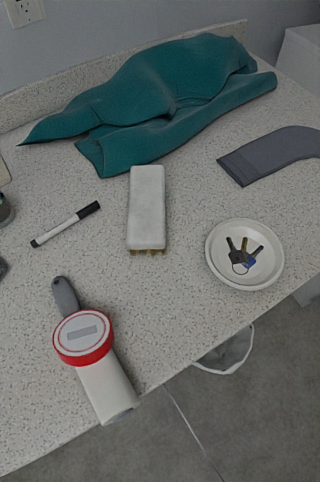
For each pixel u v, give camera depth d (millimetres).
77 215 451
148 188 432
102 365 307
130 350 367
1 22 409
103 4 481
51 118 517
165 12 558
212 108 528
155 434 1054
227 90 597
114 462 1006
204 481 968
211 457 1009
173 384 1142
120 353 365
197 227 454
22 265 427
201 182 497
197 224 456
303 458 987
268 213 464
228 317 385
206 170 510
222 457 1008
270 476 964
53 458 1009
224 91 599
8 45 451
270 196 481
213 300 397
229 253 420
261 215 463
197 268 420
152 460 1009
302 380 1132
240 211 467
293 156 515
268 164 503
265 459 996
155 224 402
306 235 443
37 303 399
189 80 576
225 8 619
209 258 403
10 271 423
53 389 345
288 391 1114
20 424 324
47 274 419
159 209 414
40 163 527
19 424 324
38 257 433
